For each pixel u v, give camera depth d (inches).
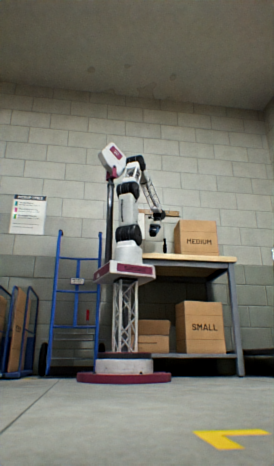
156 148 147.89
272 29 124.38
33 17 120.08
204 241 119.95
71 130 144.54
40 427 25.45
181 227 120.93
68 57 135.97
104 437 22.20
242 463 16.67
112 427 25.47
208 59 136.83
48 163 137.42
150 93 154.34
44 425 26.22
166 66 140.11
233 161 151.69
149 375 71.46
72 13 118.68
